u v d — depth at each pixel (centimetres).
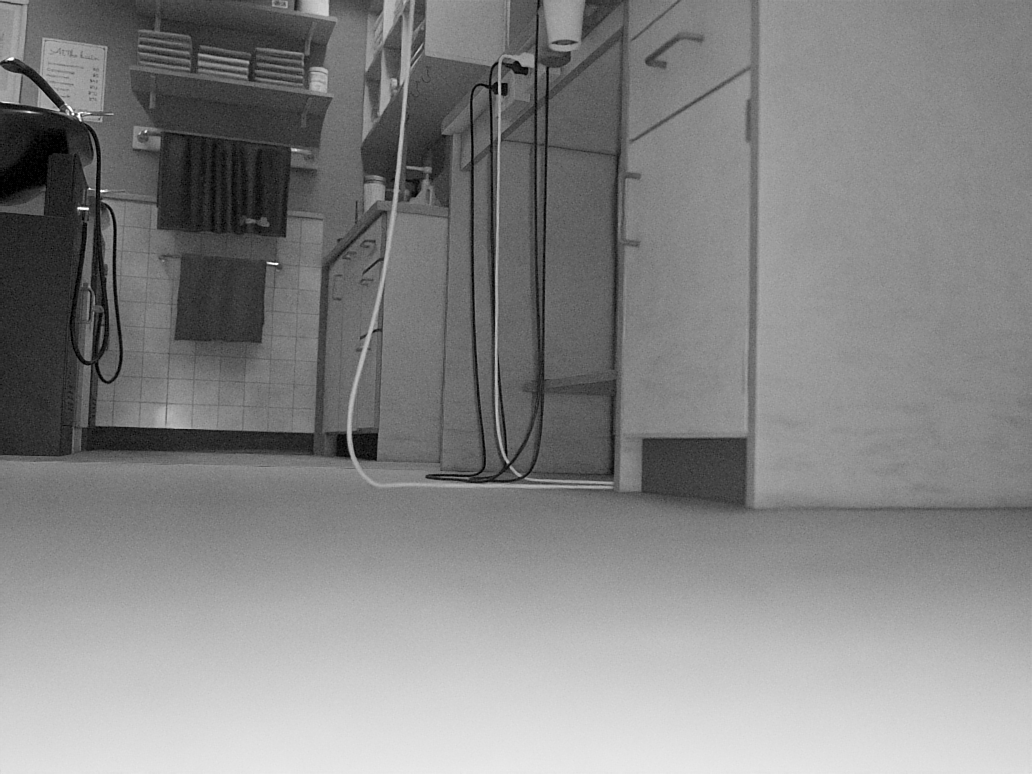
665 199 135.0
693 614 36.5
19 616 31.8
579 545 61.8
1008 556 61.2
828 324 115.6
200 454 371.0
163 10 421.6
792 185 114.9
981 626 35.2
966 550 64.7
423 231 343.1
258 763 18.1
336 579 43.2
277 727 20.5
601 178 253.7
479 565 49.9
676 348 130.1
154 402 420.8
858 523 88.8
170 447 422.1
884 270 118.9
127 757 18.2
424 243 343.0
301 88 425.9
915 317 120.1
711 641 31.3
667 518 89.1
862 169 118.6
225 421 430.5
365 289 360.0
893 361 118.6
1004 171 126.5
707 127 125.1
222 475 163.7
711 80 124.7
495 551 56.8
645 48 143.0
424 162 462.9
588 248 251.3
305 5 433.0
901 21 122.0
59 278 265.1
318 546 56.7
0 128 255.3
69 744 18.8
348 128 456.8
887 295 118.8
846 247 117.1
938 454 120.3
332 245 451.4
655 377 135.2
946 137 123.4
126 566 45.2
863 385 116.9
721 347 119.5
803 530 78.9
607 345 251.7
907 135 121.3
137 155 424.1
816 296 115.2
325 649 28.5
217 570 44.9
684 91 131.3
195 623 31.8
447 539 63.3
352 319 382.4
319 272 448.1
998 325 124.7
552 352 246.4
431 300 342.8
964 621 36.2
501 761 18.7
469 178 241.3
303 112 446.9
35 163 268.6
